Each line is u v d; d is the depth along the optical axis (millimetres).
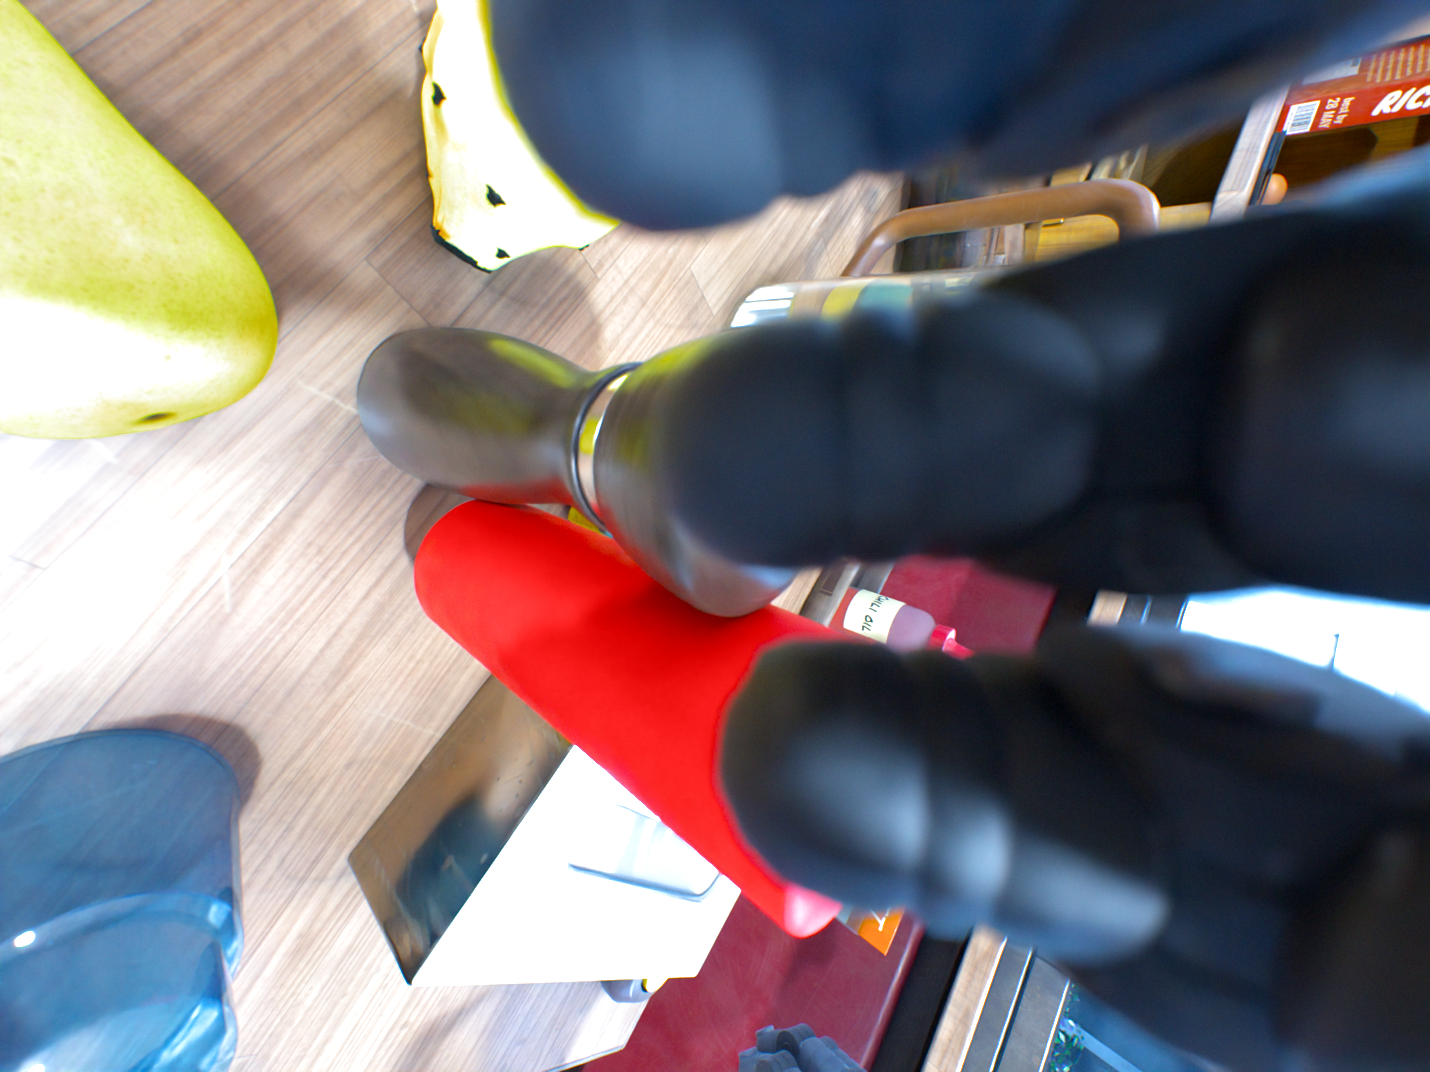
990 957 559
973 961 563
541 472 129
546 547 149
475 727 237
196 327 106
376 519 198
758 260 317
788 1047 206
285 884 208
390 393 160
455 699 242
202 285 106
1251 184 690
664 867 299
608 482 97
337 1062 246
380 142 169
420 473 171
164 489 153
